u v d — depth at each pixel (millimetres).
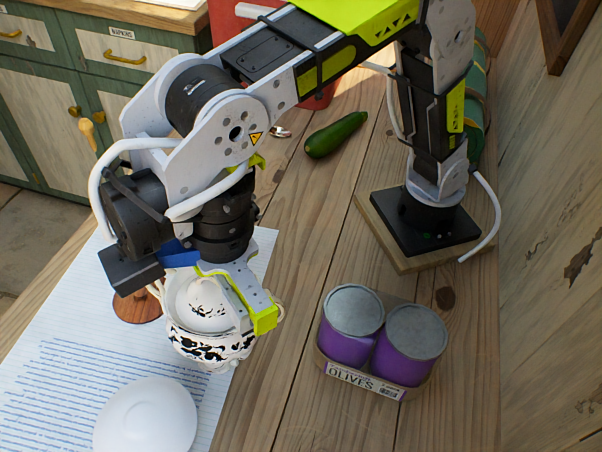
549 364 461
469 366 595
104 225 333
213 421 529
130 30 1069
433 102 473
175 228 316
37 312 614
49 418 522
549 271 520
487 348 614
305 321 628
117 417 449
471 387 575
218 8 869
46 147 1507
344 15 317
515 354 555
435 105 472
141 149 326
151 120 324
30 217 1751
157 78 306
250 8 826
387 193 769
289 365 582
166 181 282
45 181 1664
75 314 615
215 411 537
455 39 409
